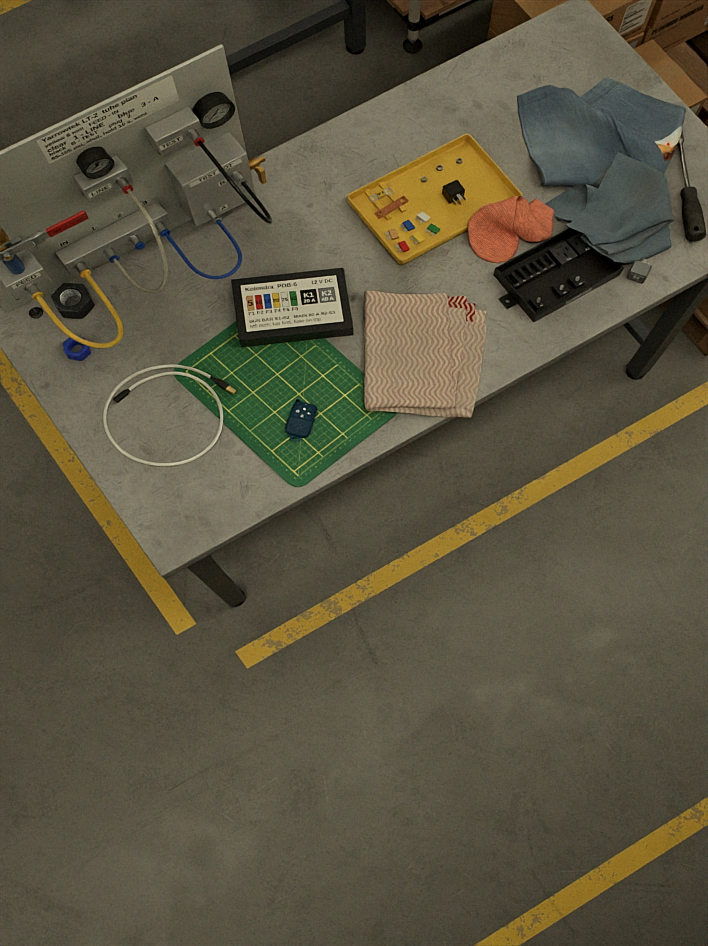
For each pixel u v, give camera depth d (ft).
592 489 8.580
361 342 5.928
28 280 5.349
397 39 9.695
